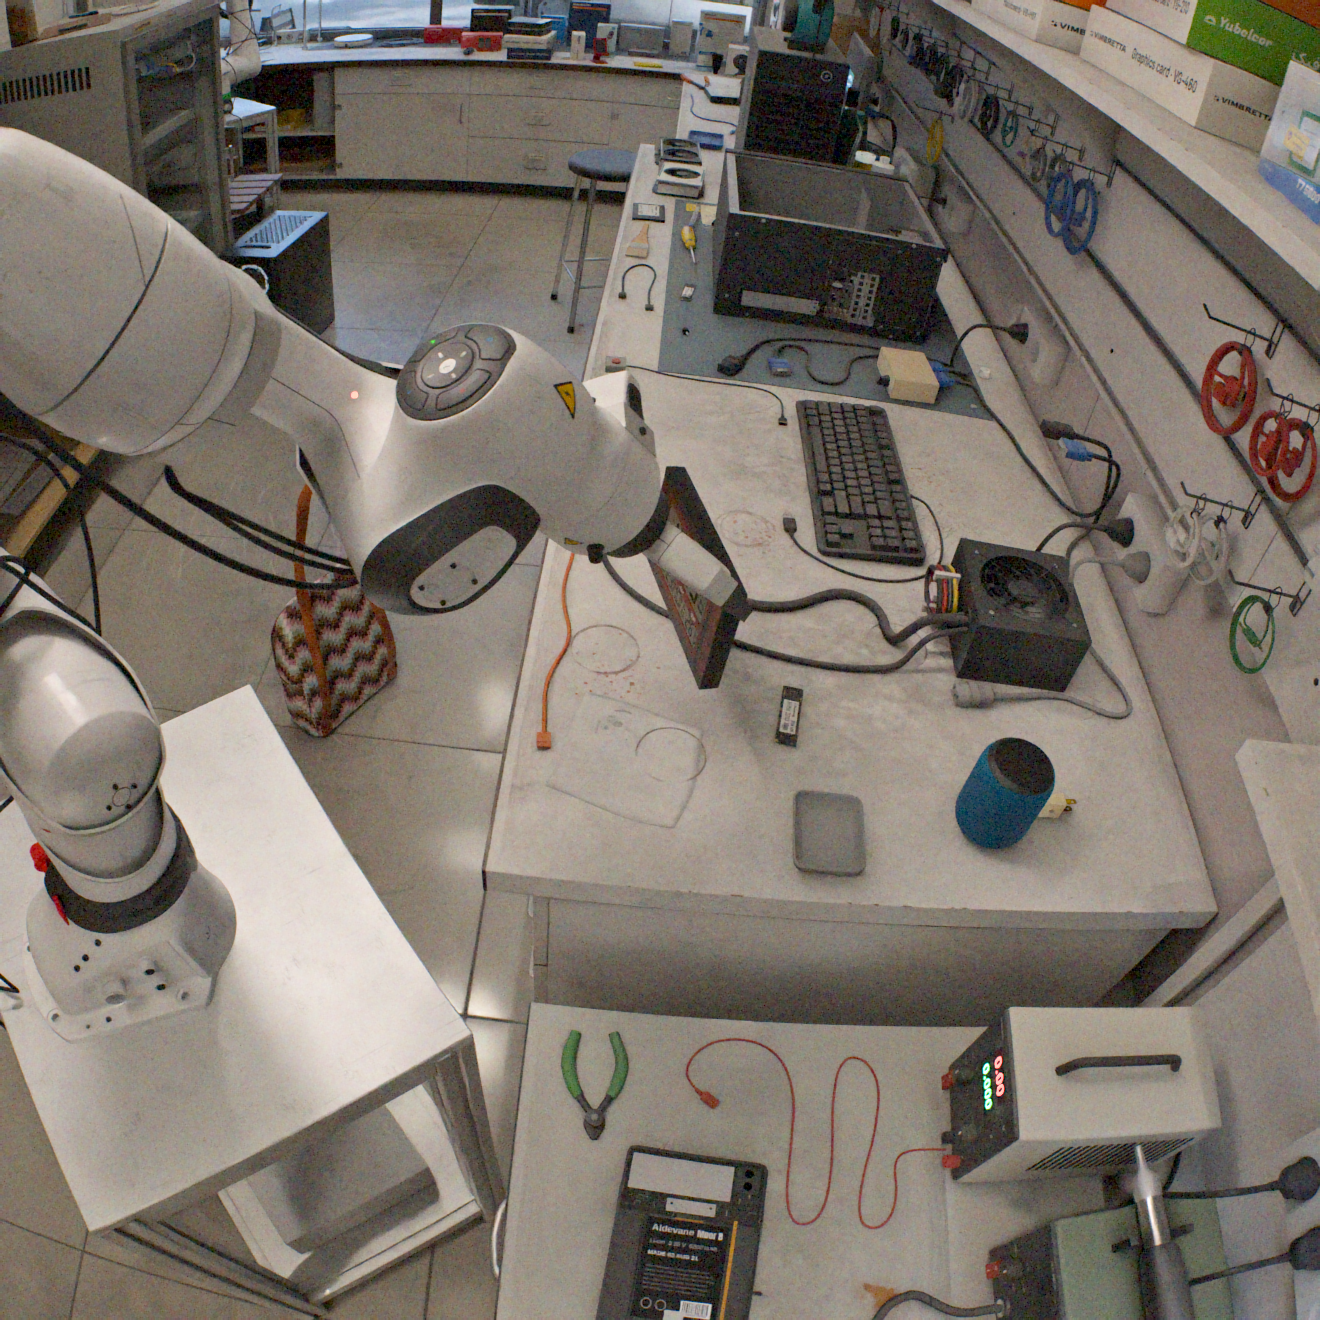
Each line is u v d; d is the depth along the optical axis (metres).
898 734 1.015
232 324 0.388
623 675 1.033
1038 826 0.946
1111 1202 0.755
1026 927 0.899
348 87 3.845
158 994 0.734
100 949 0.675
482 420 0.499
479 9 3.893
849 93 2.025
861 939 0.937
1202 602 1.000
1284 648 0.809
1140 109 0.637
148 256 0.338
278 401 0.544
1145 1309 0.566
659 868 0.874
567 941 0.963
